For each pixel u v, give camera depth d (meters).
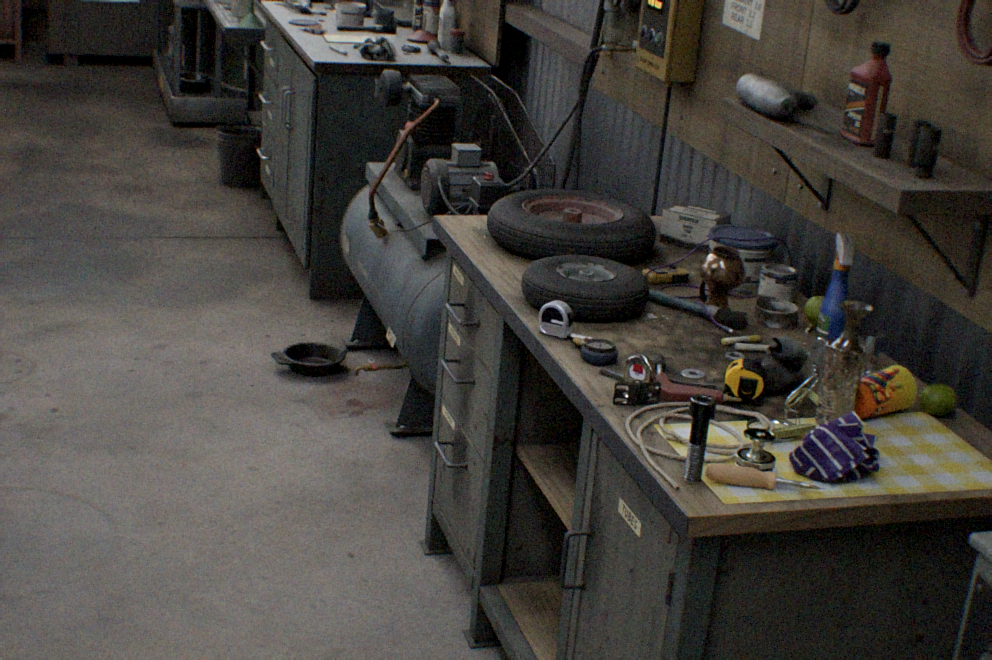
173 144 7.656
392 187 4.777
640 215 3.409
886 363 2.887
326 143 5.396
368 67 5.331
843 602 2.412
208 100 8.004
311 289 5.575
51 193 6.627
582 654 2.741
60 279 5.558
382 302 4.522
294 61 5.717
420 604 3.586
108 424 4.391
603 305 2.936
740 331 2.992
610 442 2.492
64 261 5.758
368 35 5.891
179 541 3.769
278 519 3.930
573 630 2.777
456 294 3.532
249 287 5.657
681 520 2.216
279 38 6.077
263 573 3.658
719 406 2.592
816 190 3.200
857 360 2.503
